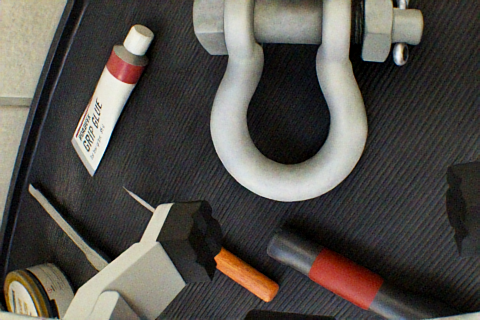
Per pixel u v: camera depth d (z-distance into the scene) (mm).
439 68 187
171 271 100
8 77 355
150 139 297
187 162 279
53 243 385
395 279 207
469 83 179
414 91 196
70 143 353
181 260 99
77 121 345
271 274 250
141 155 303
